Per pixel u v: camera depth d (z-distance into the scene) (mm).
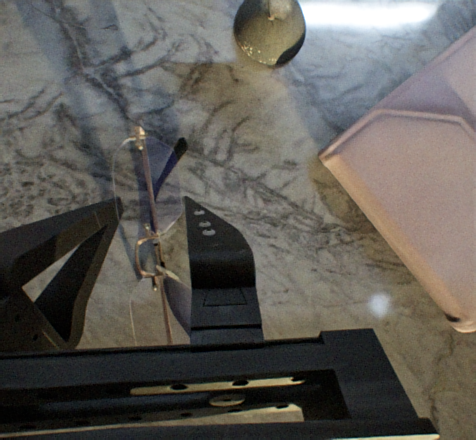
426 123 149
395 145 147
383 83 165
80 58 151
